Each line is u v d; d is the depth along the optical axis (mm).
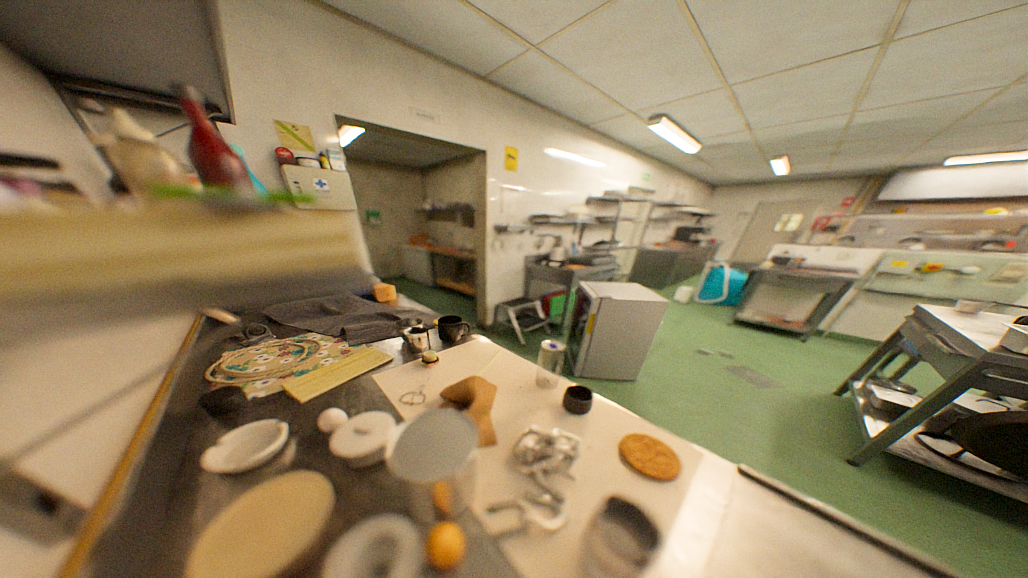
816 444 1361
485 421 520
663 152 3244
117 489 318
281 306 957
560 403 578
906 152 3075
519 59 1427
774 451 1315
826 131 2436
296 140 1194
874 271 2320
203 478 401
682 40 1259
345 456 390
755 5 1052
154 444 389
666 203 3977
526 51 1355
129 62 567
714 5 1055
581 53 1368
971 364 941
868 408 1408
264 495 317
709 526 348
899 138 2595
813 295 2644
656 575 299
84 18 442
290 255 233
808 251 2571
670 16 1114
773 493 390
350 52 1193
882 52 1317
